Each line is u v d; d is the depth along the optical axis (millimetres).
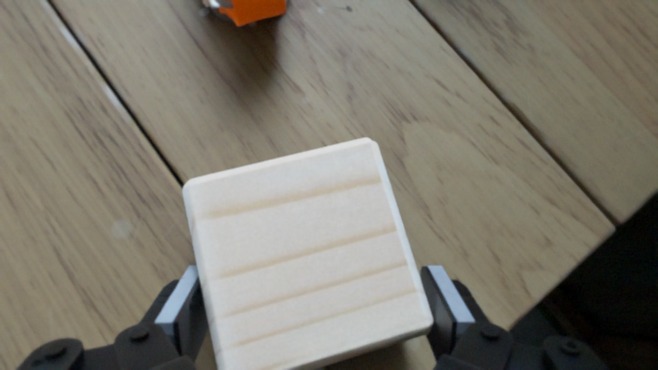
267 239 139
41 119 193
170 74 203
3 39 202
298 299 135
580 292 960
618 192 203
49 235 181
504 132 207
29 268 177
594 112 213
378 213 143
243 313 132
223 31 211
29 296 174
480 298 186
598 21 227
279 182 144
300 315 133
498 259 191
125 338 110
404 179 198
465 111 208
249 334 131
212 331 132
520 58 218
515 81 215
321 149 149
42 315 173
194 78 203
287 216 141
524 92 213
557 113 212
